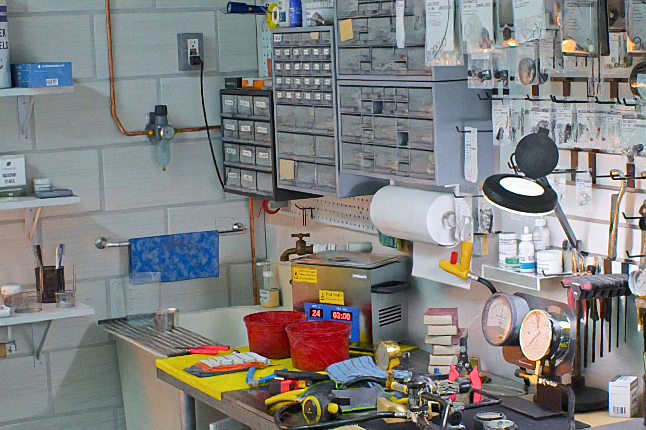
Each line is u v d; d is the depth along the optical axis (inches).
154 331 168.92
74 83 174.83
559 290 132.43
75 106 175.10
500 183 113.42
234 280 186.64
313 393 125.13
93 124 176.31
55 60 173.52
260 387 139.69
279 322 150.04
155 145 180.19
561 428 117.91
